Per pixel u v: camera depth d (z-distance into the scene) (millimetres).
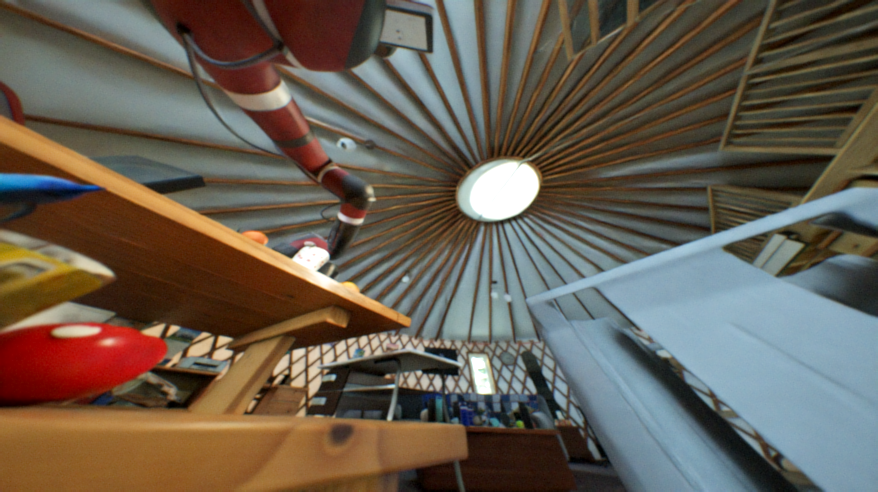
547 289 4152
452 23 1563
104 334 150
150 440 81
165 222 302
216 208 2331
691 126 2045
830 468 225
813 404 252
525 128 2454
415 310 4504
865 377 241
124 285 465
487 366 4405
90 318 983
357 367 1284
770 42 1425
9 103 262
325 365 1299
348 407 1033
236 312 571
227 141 1898
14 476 61
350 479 126
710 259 377
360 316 563
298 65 262
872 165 1212
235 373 510
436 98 2048
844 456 224
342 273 3608
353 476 128
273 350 510
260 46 235
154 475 78
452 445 208
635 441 332
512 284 4228
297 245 732
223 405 411
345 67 270
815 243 1892
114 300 534
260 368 471
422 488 1410
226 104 1687
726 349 324
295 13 198
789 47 1349
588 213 3179
